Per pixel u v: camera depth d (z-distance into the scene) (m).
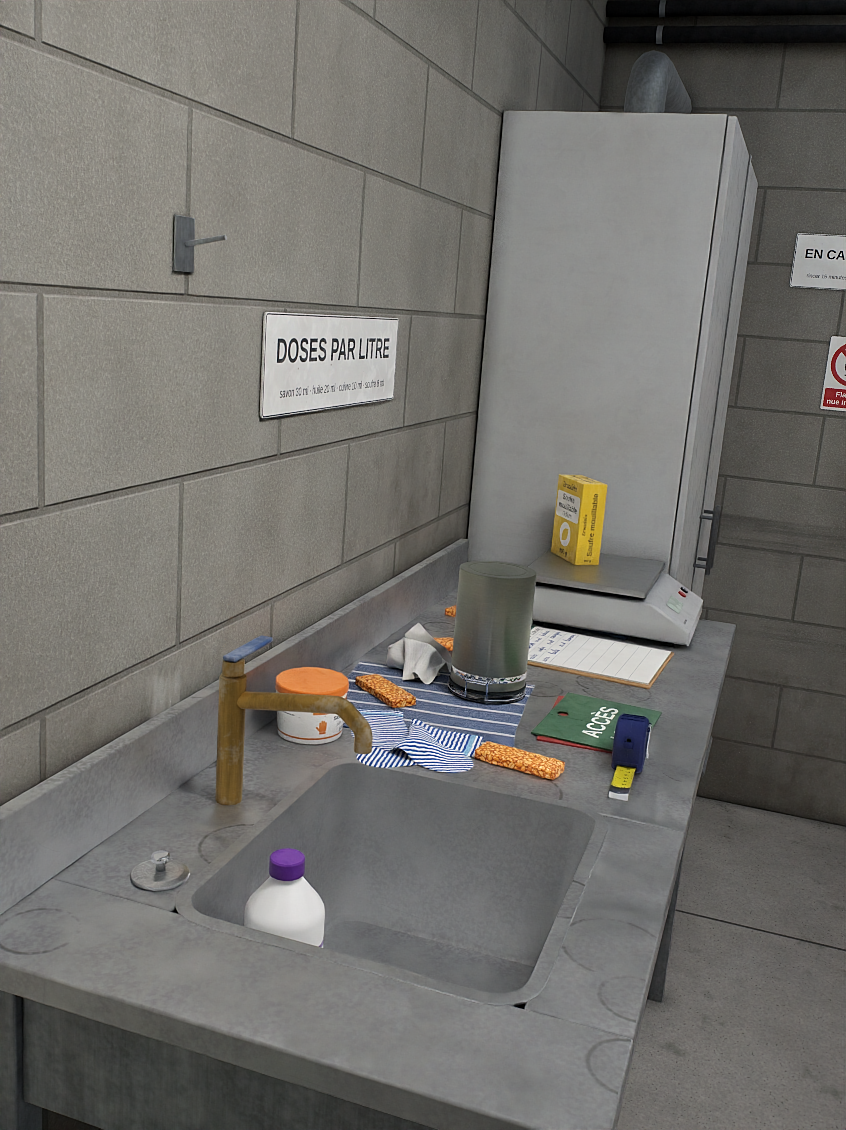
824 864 3.136
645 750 1.506
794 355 3.175
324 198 1.545
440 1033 0.922
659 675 1.913
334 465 1.717
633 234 2.253
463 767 1.458
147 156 1.133
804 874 3.068
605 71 3.194
